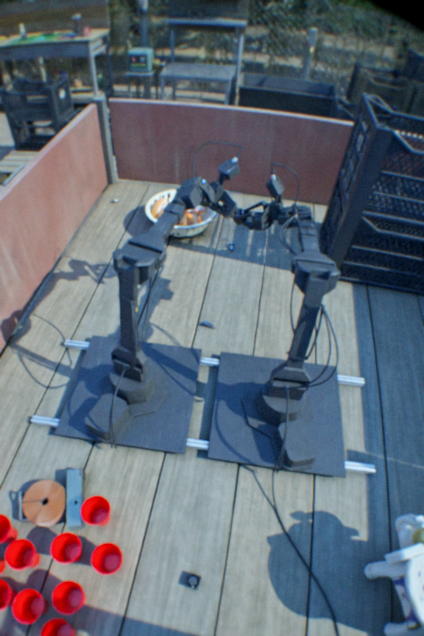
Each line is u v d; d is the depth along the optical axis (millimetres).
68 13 3697
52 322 1323
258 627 803
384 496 974
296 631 797
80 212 1629
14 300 1263
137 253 833
